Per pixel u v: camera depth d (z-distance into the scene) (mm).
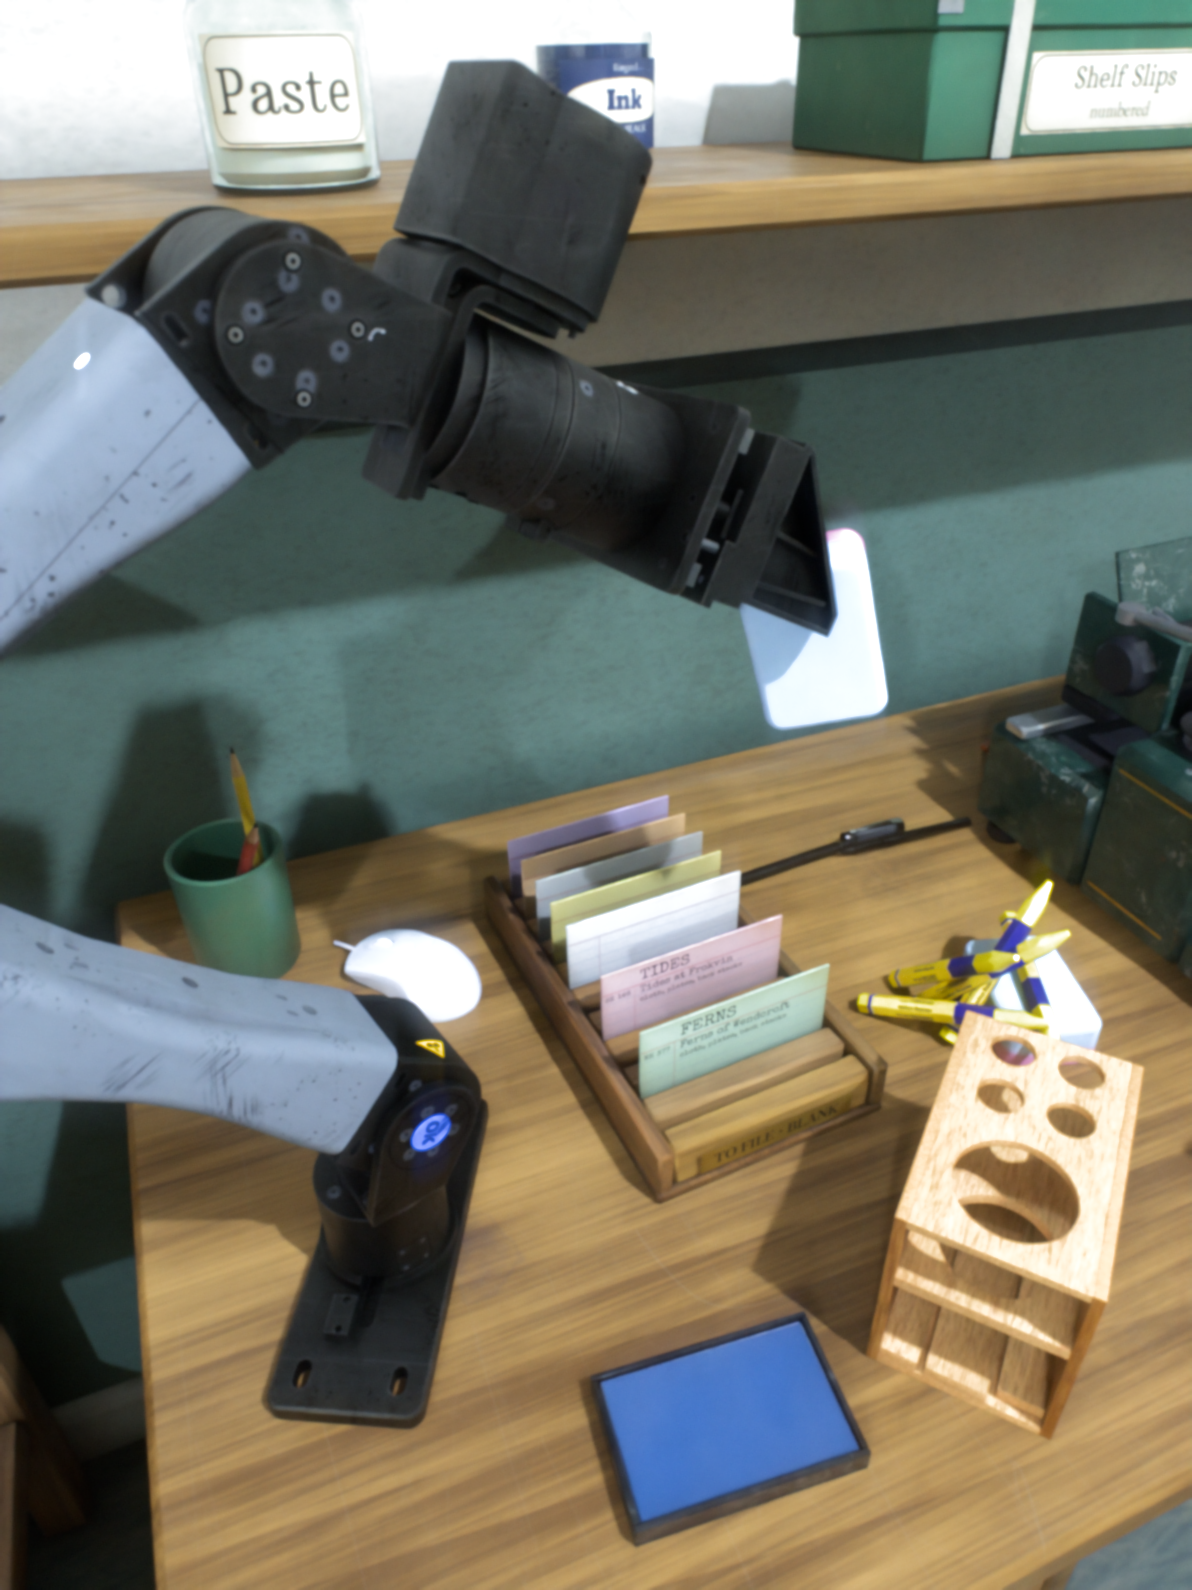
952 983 699
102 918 881
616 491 414
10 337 660
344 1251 550
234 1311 562
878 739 1020
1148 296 965
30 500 301
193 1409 521
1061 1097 529
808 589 484
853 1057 650
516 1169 631
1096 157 604
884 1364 533
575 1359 538
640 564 436
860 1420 512
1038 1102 527
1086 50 589
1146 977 752
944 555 1025
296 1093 457
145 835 859
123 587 758
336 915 823
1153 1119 652
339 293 323
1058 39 581
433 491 807
